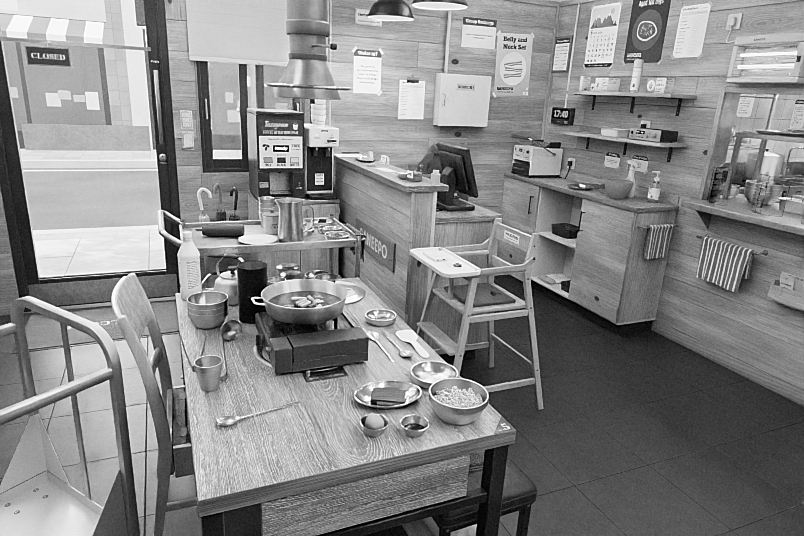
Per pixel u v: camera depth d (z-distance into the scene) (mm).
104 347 1500
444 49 4235
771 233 3076
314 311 1644
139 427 2523
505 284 4680
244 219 4025
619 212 3602
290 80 1464
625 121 3965
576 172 4469
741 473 2419
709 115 3364
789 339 3030
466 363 3274
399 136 4300
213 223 2648
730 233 3297
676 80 3557
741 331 3280
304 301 1752
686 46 3470
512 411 2800
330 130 3632
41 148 3464
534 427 2674
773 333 3108
